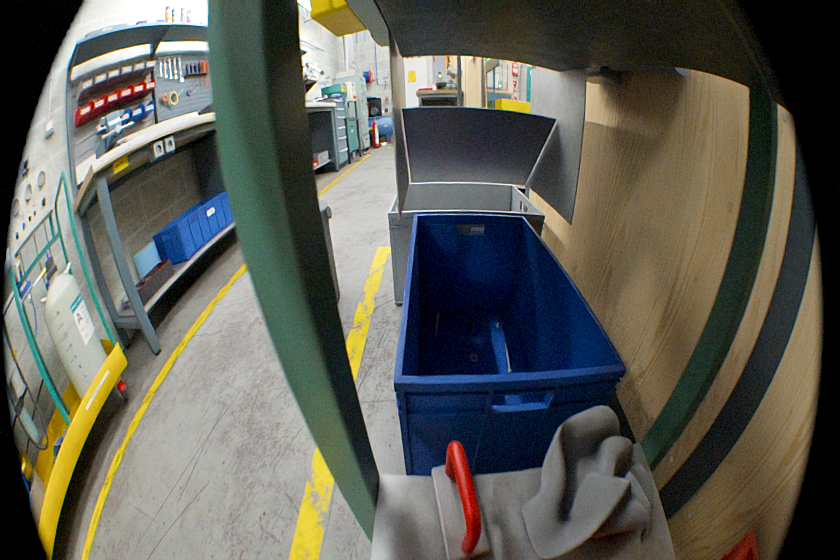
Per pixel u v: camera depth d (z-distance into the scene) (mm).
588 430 277
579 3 129
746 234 81
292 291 128
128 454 475
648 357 393
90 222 556
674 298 313
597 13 130
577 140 437
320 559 421
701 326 239
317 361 153
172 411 656
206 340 949
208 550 375
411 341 527
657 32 91
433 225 829
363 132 5133
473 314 957
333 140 3424
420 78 5373
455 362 793
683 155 236
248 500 494
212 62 67
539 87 571
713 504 143
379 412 694
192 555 350
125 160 538
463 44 361
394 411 694
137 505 368
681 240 281
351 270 1286
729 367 164
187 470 513
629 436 434
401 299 1030
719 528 110
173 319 1105
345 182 2977
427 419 389
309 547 437
